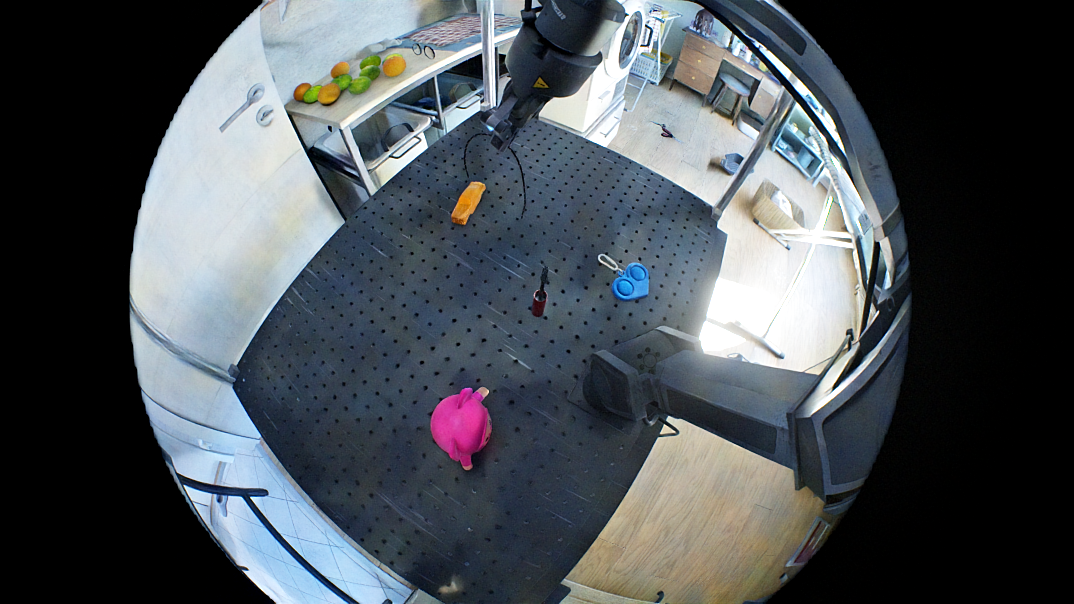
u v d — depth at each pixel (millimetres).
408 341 426
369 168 715
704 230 531
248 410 356
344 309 443
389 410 383
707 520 913
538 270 480
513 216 524
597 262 489
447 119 890
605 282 474
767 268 1470
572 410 392
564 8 148
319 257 488
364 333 428
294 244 807
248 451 948
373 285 463
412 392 396
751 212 1661
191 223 404
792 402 99
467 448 253
